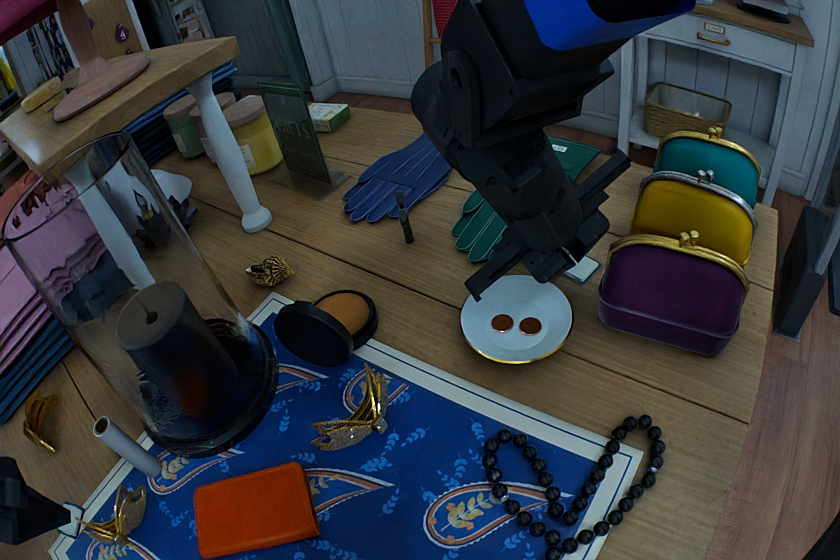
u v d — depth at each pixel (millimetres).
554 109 262
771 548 757
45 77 2207
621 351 385
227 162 524
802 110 1358
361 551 300
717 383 341
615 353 385
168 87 395
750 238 369
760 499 858
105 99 395
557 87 202
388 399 392
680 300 338
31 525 207
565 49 163
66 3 341
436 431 364
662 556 256
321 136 758
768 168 1404
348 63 2745
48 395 445
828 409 950
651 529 273
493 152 281
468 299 433
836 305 1171
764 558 747
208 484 336
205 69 422
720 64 1496
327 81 2833
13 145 463
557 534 278
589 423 344
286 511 315
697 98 1598
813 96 1284
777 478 878
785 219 1505
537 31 164
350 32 2553
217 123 493
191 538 314
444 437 359
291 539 302
